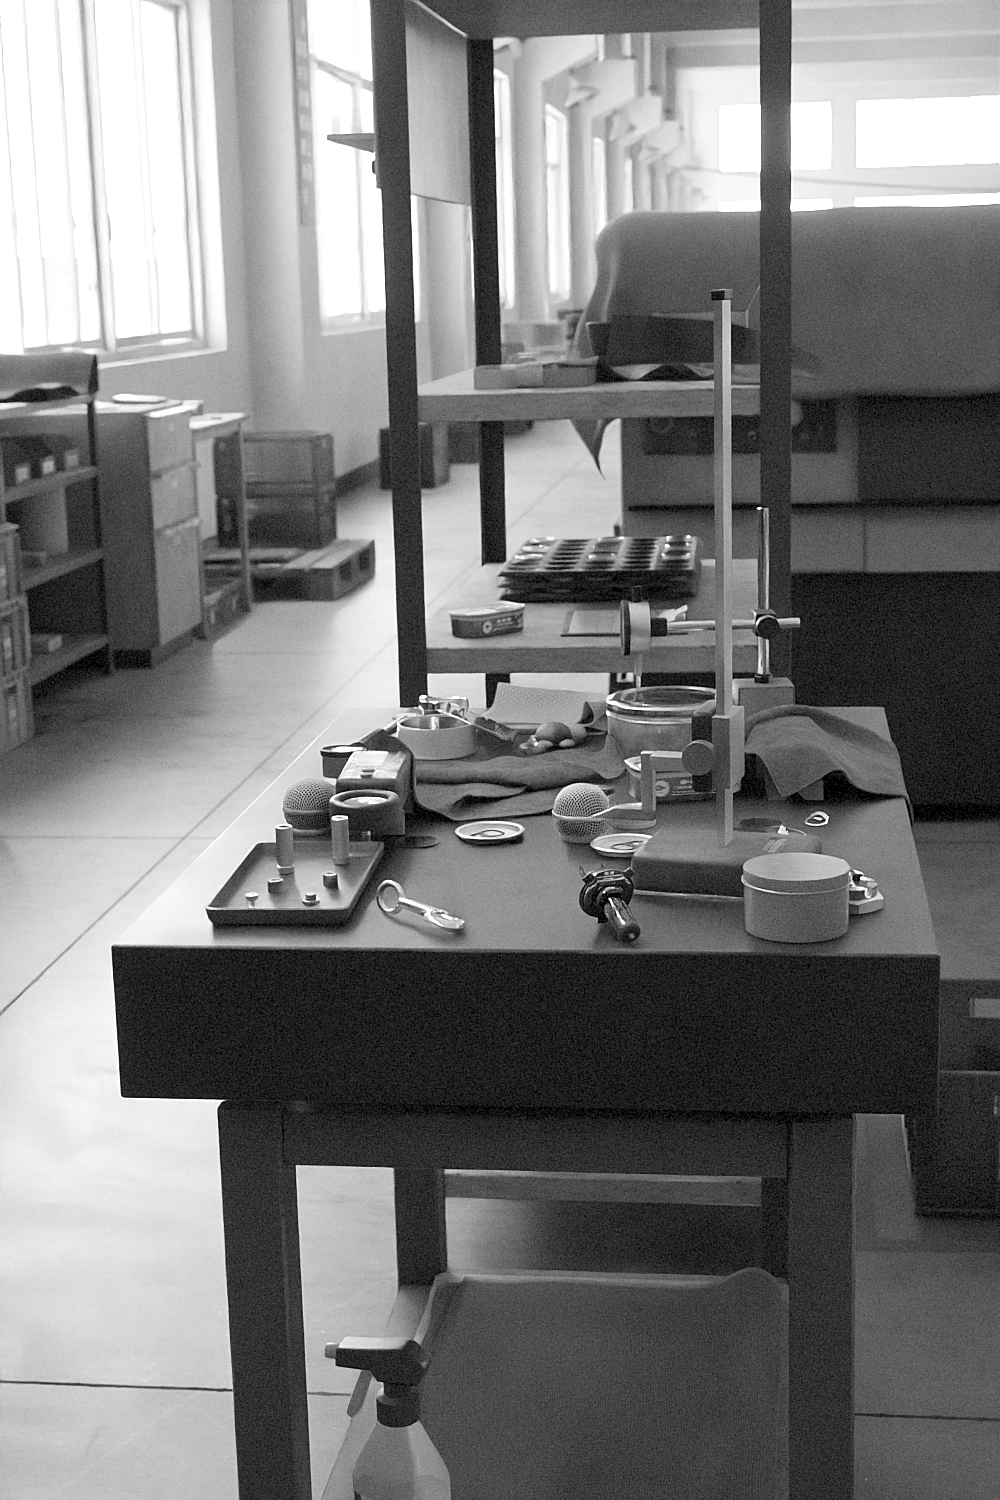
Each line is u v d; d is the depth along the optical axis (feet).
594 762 7.088
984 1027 11.416
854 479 16.723
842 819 6.312
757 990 5.125
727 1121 5.450
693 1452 6.825
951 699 17.151
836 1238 5.457
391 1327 7.876
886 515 16.750
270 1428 5.766
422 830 6.317
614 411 8.942
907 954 5.067
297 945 5.256
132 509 25.038
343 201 47.207
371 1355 6.016
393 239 8.896
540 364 9.264
